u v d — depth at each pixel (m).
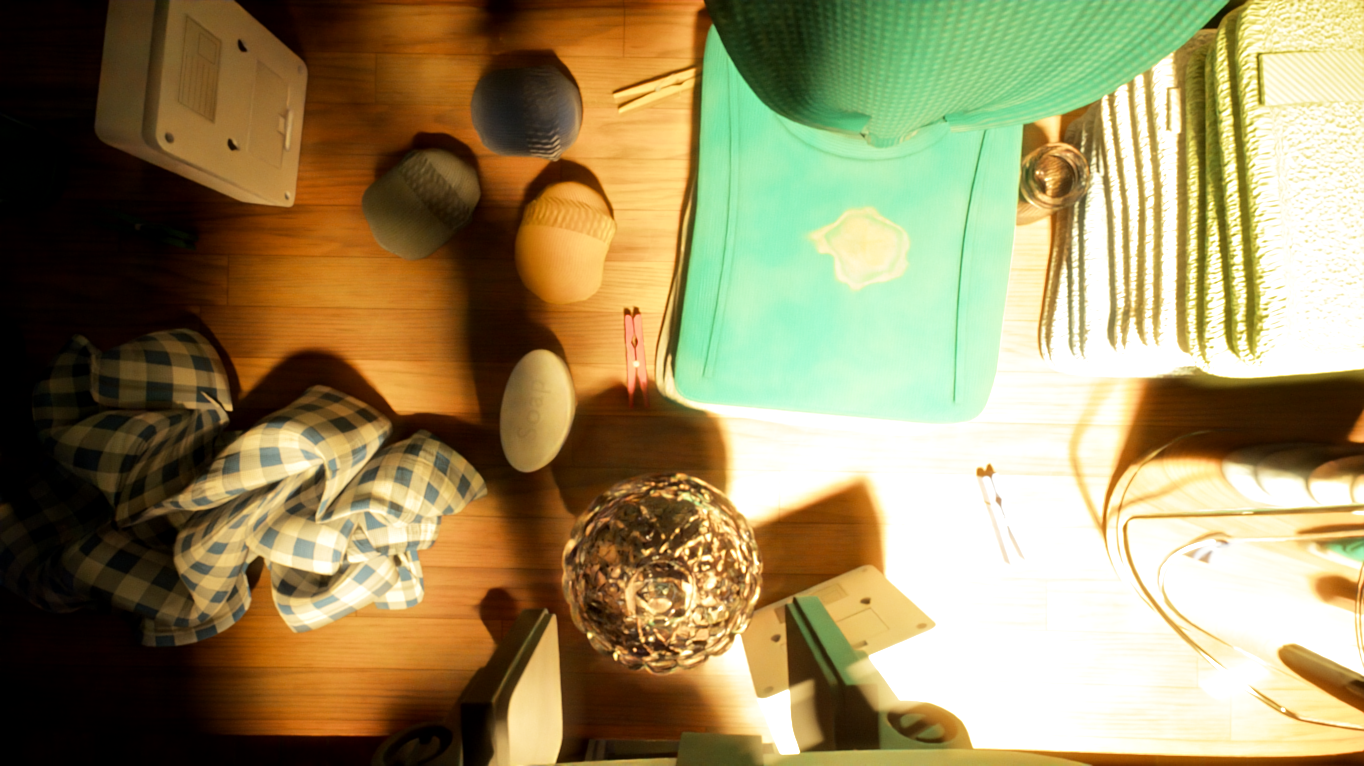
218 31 0.363
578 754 1.354
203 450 0.439
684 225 0.425
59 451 0.361
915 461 0.447
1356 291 0.292
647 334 0.447
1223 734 0.446
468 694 0.089
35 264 0.448
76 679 0.446
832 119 0.116
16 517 0.423
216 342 0.447
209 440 0.438
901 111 0.115
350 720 0.446
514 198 0.448
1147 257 0.364
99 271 0.448
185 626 0.406
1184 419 0.447
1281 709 0.386
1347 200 0.292
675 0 0.435
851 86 0.107
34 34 0.448
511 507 0.447
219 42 0.364
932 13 0.084
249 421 0.447
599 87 0.448
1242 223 0.309
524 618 0.118
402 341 0.447
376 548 0.407
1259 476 0.352
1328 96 0.291
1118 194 0.386
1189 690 0.446
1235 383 0.447
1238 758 1.354
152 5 0.329
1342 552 0.293
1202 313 0.333
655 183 0.448
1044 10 0.084
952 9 0.083
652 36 0.448
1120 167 0.385
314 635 0.446
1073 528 0.447
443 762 0.077
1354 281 0.292
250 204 0.448
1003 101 0.112
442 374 0.447
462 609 0.446
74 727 0.446
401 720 0.446
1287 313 0.294
